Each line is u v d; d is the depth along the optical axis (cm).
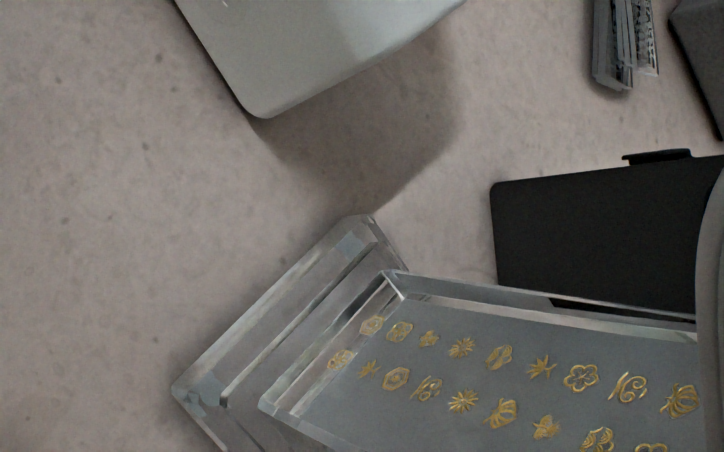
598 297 26.0
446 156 29.3
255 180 24.4
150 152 22.4
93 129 21.3
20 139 20.0
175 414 22.4
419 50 28.7
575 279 26.9
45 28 20.5
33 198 20.2
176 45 23.0
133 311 21.8
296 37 20.1
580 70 34.5
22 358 19.8
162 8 22.7
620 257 24.9
